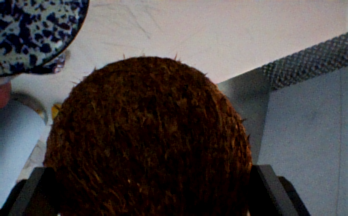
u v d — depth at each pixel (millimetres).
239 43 285
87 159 120
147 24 299
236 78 1506
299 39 260
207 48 301
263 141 1520
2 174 425
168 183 110
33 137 479
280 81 1680
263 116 1586
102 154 117
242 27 269
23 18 204
